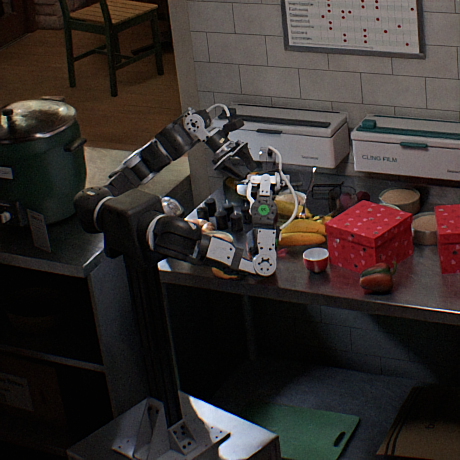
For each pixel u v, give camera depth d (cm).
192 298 415.7
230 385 404.0
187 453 332.4
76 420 404.8
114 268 369.0
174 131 336.1
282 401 393.2
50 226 378.9
